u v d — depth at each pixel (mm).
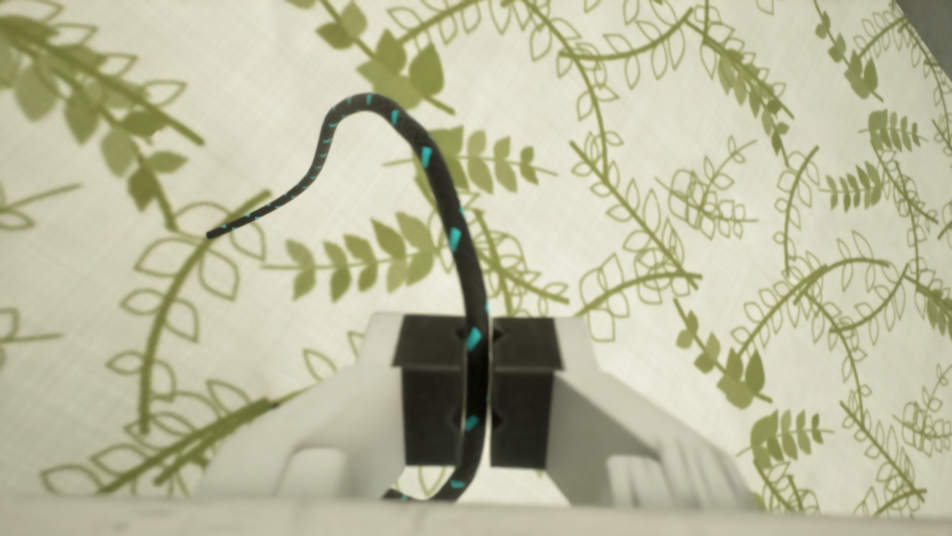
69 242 244
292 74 293
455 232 91
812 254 472
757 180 449
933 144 571
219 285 269
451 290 322
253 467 63
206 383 263
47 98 245
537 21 366
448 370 82
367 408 77
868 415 486
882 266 515
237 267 273
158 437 253
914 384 520
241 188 277
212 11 278
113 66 257
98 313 247
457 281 324
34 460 233
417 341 87
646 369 382
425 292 315
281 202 243
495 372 82
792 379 447
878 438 489
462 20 341
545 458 88
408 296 310
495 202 340
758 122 455
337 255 295
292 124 290
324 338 288
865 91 526
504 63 352
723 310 419
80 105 250
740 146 443
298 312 284
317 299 288
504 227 342
